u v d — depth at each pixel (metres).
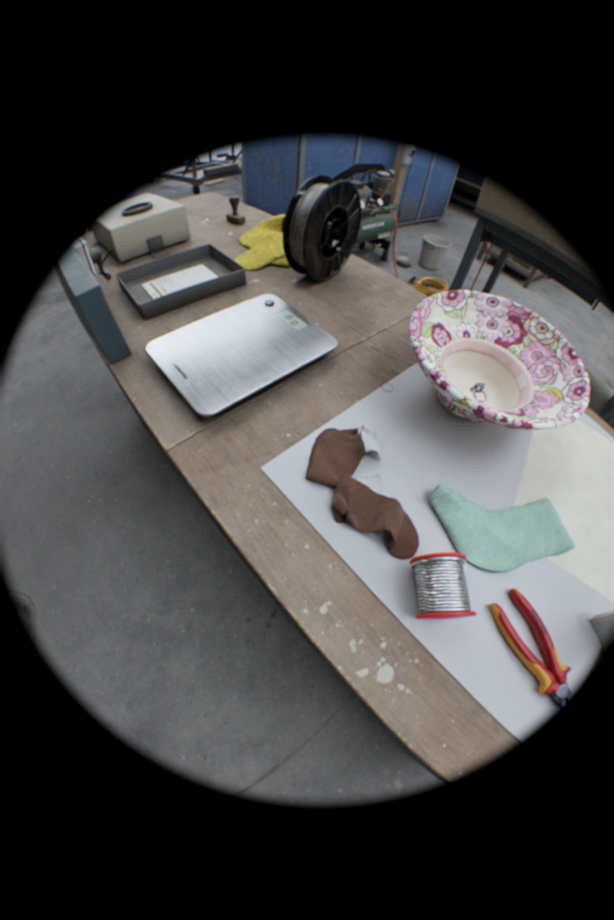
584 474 0.425
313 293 0.603
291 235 0.524
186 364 0.424
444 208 3.402
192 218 0.798
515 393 0.449
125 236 0.583
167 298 0.513
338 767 0.854
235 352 0.445
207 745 0.852
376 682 0.273
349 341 0.529
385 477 0.389
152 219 0.596
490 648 0.293
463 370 0.494
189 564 1.156
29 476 1.263
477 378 0.491
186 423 0.407
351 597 0.312
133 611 1.043
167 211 0.607
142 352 0.473
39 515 1.177
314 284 0.623
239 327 0.477
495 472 0.410
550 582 0.334
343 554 0.333
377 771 0.851
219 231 0.747
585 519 0.383
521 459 0.427
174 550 1.177
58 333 1.804
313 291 0.607
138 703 0.889
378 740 0.907
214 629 1.047
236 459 0.385
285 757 0.860
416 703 0.265
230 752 0.849
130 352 0.463
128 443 1.409
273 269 0.645
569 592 0.329
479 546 0.345
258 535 0.337
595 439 0.468
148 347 0.438
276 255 0.650
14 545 1.091
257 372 0.427
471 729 0.253
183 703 0.912
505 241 1.299
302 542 0.338
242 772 0.818
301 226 0.503
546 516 0.369
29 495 1.216
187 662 0.981
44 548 1.110
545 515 0.370
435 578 0.278
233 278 0.571
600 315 2.808
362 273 0.670
